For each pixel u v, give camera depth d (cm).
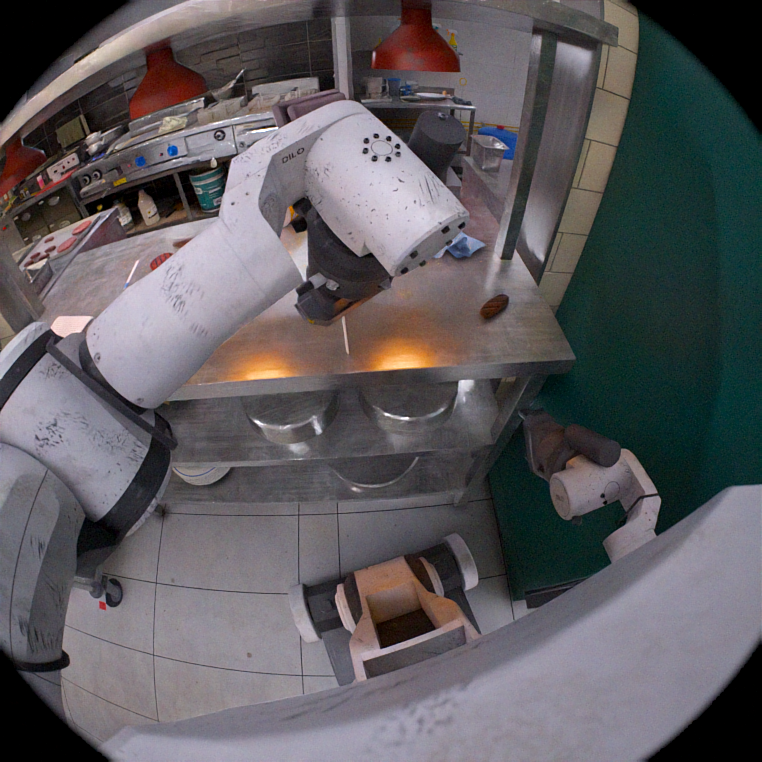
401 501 130.1
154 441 19.6
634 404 50.6
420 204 18.0
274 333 57.5
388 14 37.7
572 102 40.7
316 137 18.3
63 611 10.1
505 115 260.4
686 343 37.5
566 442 45.2
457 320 58.5
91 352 15.8
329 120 17.7
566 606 8.7
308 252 29.1
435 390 83.3
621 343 53.1
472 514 126.1
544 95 40.5
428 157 20.5
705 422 34.4
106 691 74.8
